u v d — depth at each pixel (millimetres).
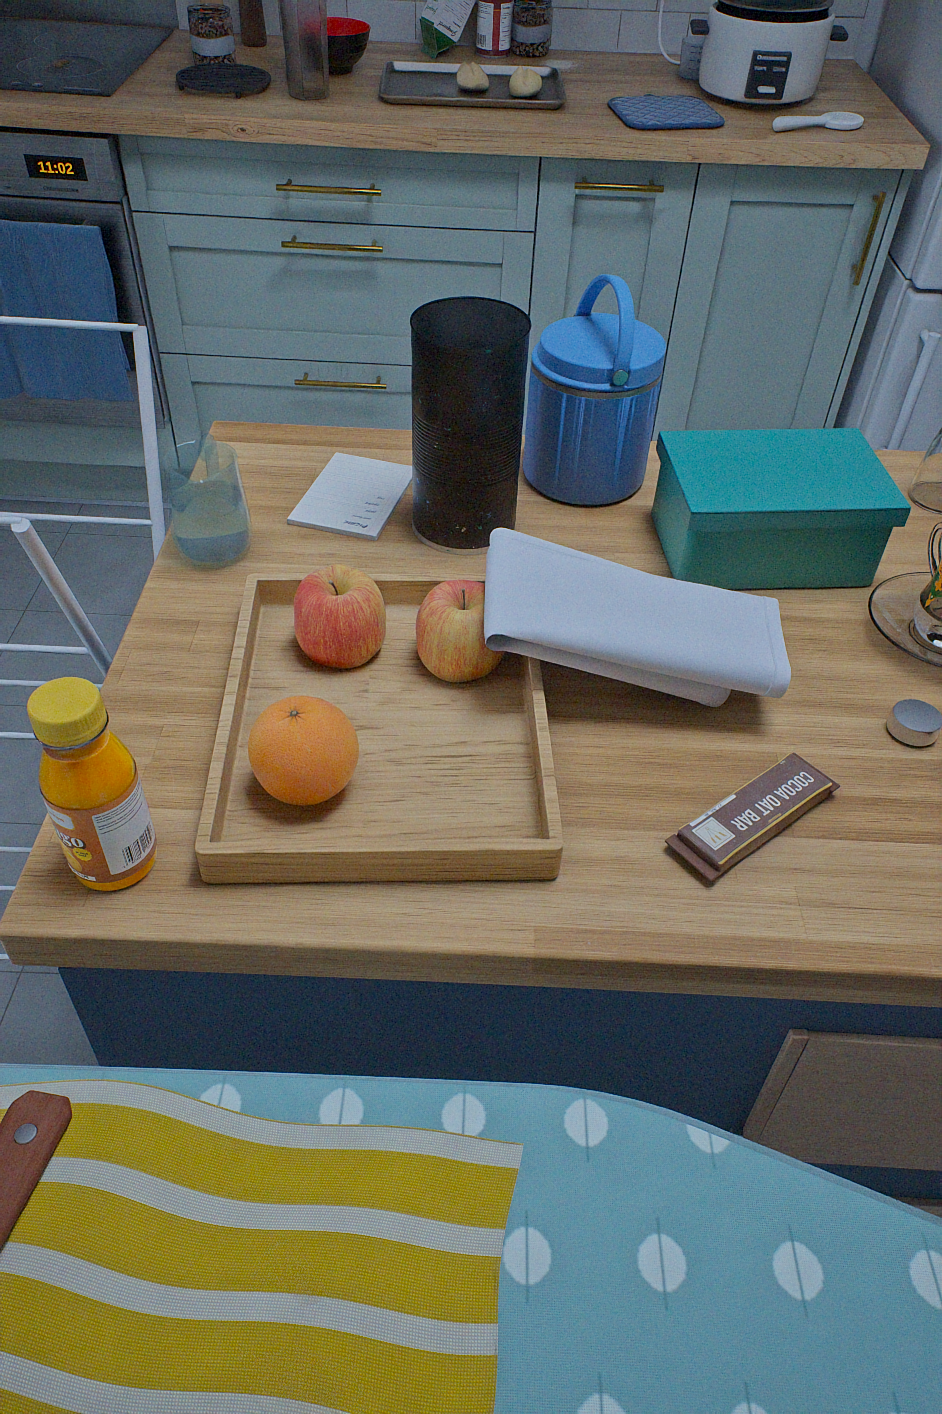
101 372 2192
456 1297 547
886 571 973
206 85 1996
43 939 665
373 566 953
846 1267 565
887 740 812
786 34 1957
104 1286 547
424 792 749
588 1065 759
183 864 703
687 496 892
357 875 690
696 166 1988
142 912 675
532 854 682
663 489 975
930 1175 864
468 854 680
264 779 704
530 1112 619
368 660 845
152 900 682
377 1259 559
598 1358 530
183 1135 603
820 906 696
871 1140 810
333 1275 553
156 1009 722
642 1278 557
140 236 2109
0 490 2610
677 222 2057
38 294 2095
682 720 820
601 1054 747
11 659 2197
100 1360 524
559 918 682
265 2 2321
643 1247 568
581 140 1926
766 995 685
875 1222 582
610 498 1030
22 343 2158
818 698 844
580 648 760
